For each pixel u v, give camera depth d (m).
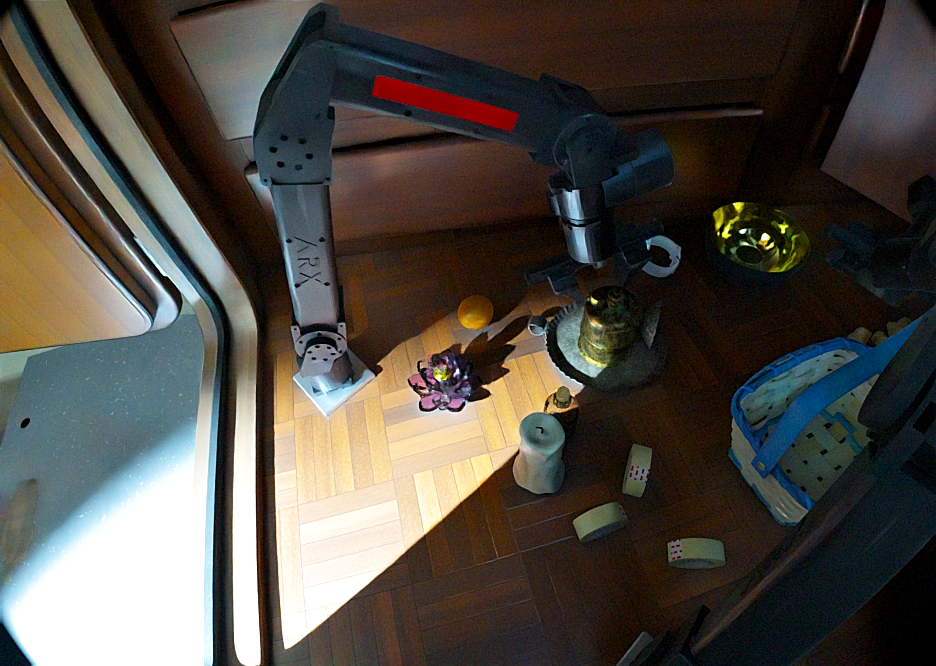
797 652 0.257
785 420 0.368
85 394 0.948
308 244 0.450
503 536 0.520
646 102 0.629
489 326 0.698
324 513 0.556
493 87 0.373
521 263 0.768
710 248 0.660
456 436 0.598
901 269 0.440
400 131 0.647
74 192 0.548
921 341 0.212
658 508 0.518
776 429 0.385
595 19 0.523
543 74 0.424
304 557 0.527
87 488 0.813
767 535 0.484
